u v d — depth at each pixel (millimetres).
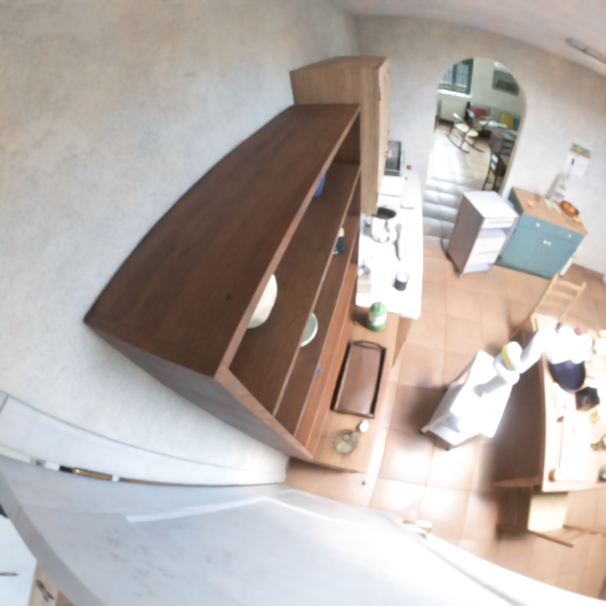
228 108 505
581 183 1639
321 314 807
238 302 279
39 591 733
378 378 1294
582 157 1434
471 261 2414
